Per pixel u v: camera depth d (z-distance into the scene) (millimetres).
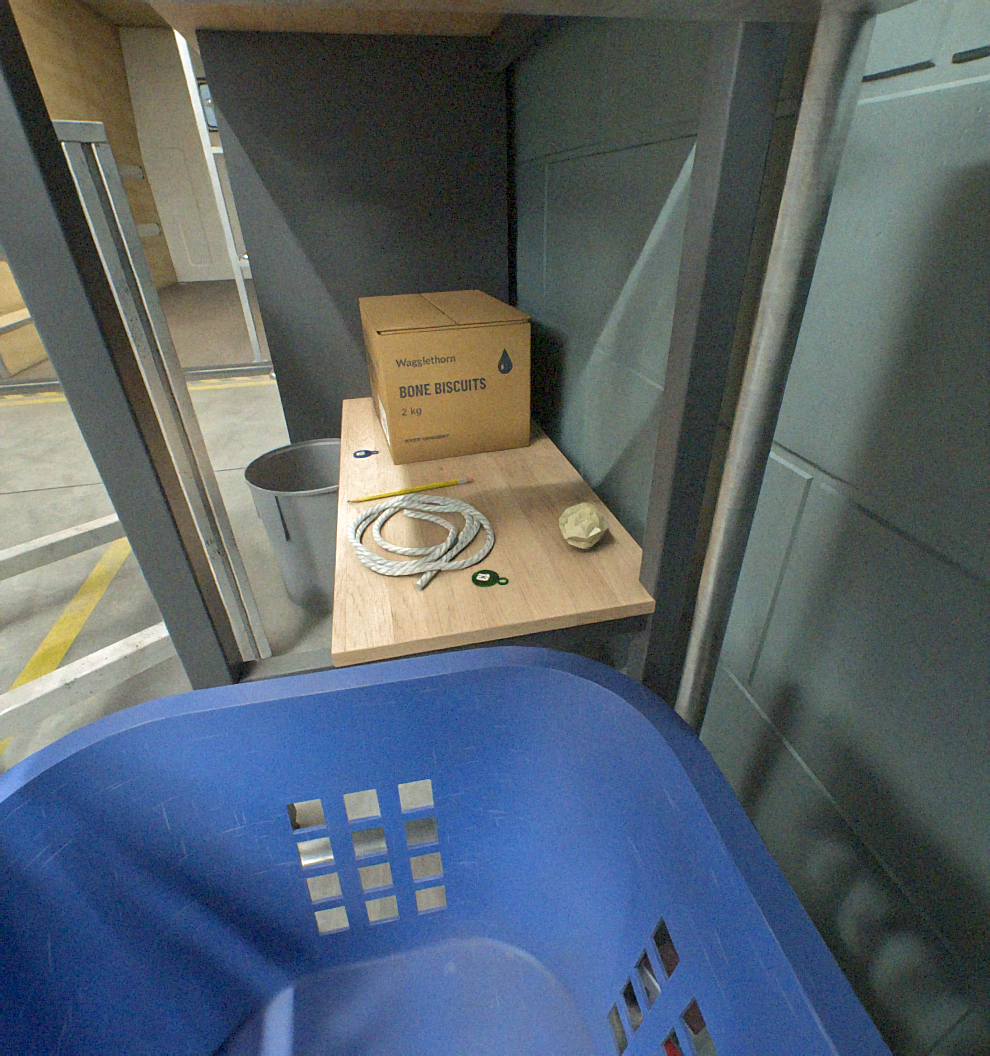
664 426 482
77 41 3768
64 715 800
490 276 1077
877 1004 410
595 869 343
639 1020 371
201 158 4966
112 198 542
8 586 1078
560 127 778
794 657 447
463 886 392
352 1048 359
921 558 326
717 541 376
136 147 4752
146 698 824
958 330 289
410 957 402
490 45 884
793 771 469
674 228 534
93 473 1529
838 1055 179
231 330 3229
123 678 714
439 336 770
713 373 440
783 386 318
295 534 891
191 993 343
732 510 360
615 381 713
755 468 342
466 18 802
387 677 325
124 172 4415
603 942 343
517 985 386
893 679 357
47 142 301
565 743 338
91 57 3967
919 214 301
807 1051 190
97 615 995
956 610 310
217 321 3491
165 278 5041
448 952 404
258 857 350
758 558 476
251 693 317
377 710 327
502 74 924
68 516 1318
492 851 381
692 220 401
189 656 464
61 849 284
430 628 521
